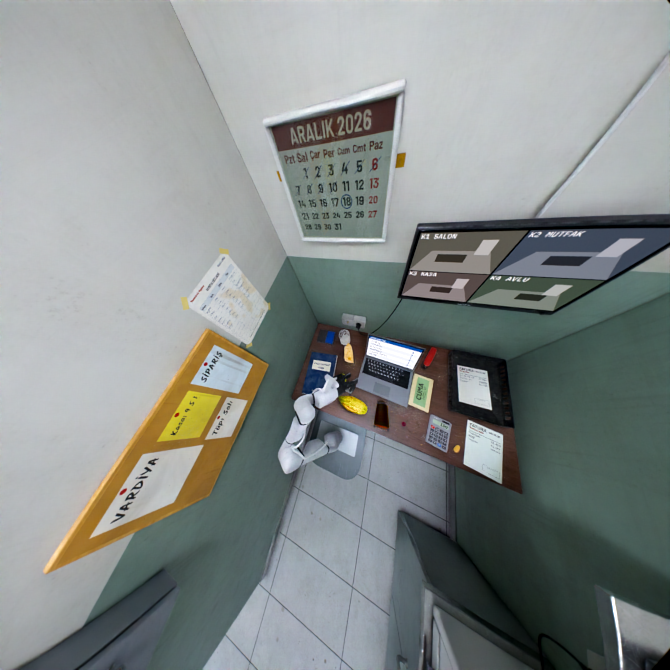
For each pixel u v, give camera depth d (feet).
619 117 0.984
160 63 1.200
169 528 1.835
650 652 0.893
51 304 0.970
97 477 1.262
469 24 0.943
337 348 4.164
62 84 0.901
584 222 1.277
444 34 0.984
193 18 1.223
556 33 0.895
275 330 2.908
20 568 1.039
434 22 0.967
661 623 0.926
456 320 2.843
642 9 0.782
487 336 2.942
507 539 2.744
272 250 2.490
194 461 1.875
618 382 1.860
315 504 4.887
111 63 1.024
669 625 0.914
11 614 1.033
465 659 1.733
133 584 1.626
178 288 1.486
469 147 1.277
